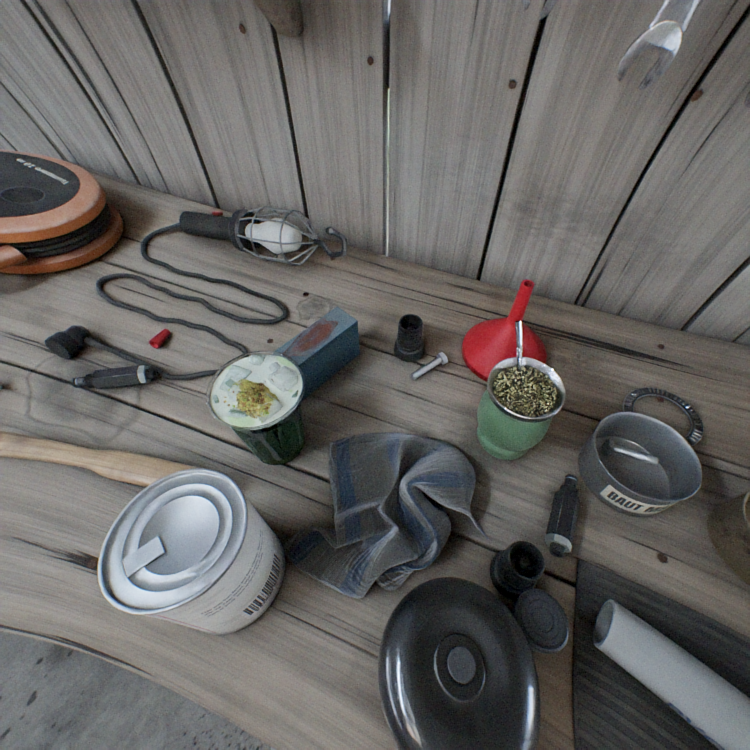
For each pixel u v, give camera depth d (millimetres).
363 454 509
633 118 493
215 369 596
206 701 384
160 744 1049
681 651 380
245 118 672
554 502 473
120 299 675
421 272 730
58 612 426
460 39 497
